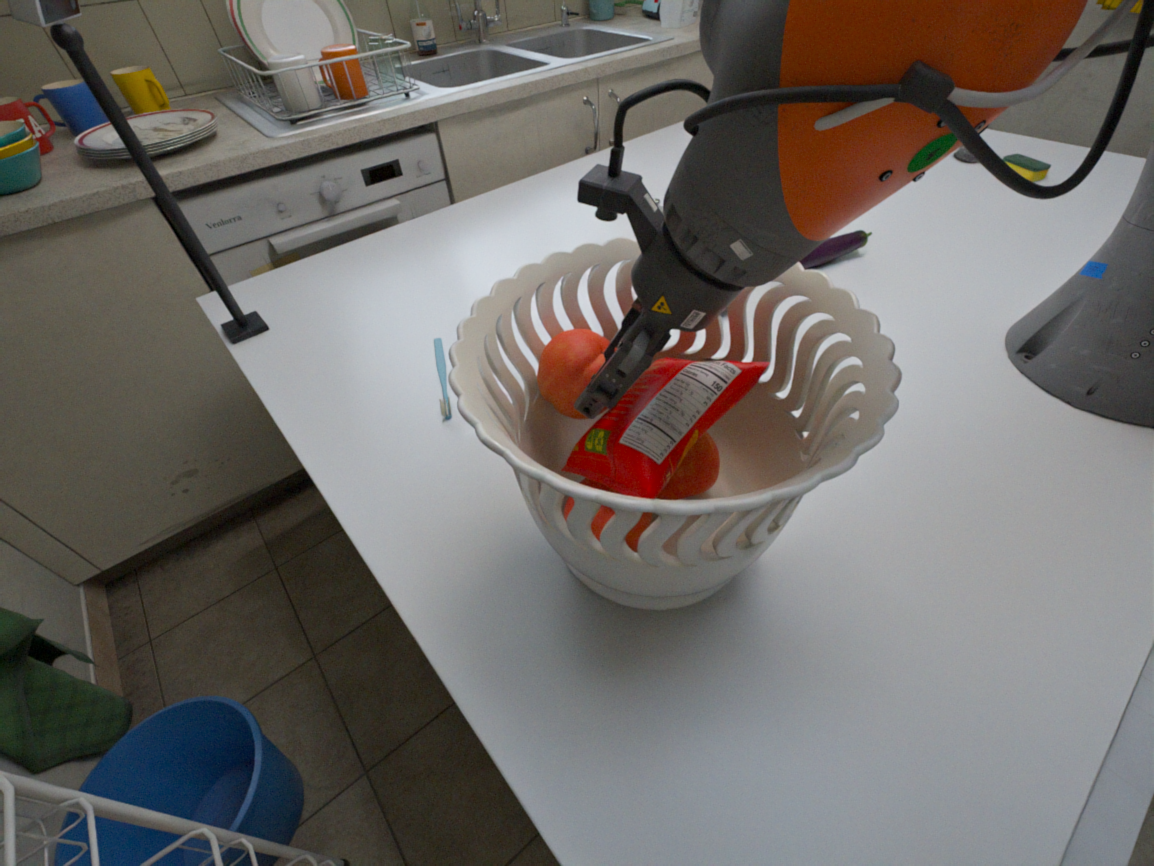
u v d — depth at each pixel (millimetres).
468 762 1062
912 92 213
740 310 494
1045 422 646
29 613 1074
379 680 1183
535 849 960
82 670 1125
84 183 942
